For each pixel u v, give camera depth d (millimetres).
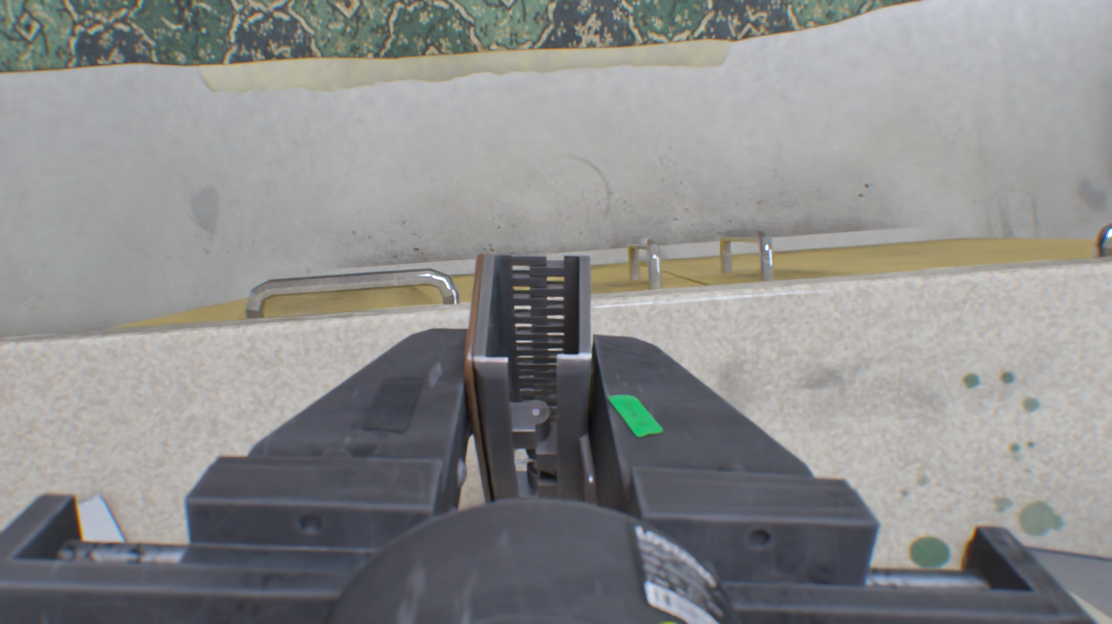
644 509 108
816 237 1081
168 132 1059
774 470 133
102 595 96
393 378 158
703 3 1043
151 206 1068
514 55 1051
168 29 1039
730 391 287
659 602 80
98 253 1074
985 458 290
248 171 1065
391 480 112
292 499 106
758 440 143
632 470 118
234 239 1074
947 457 290
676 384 164
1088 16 1056
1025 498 292
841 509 111
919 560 293
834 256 791
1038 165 1075
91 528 285
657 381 165
